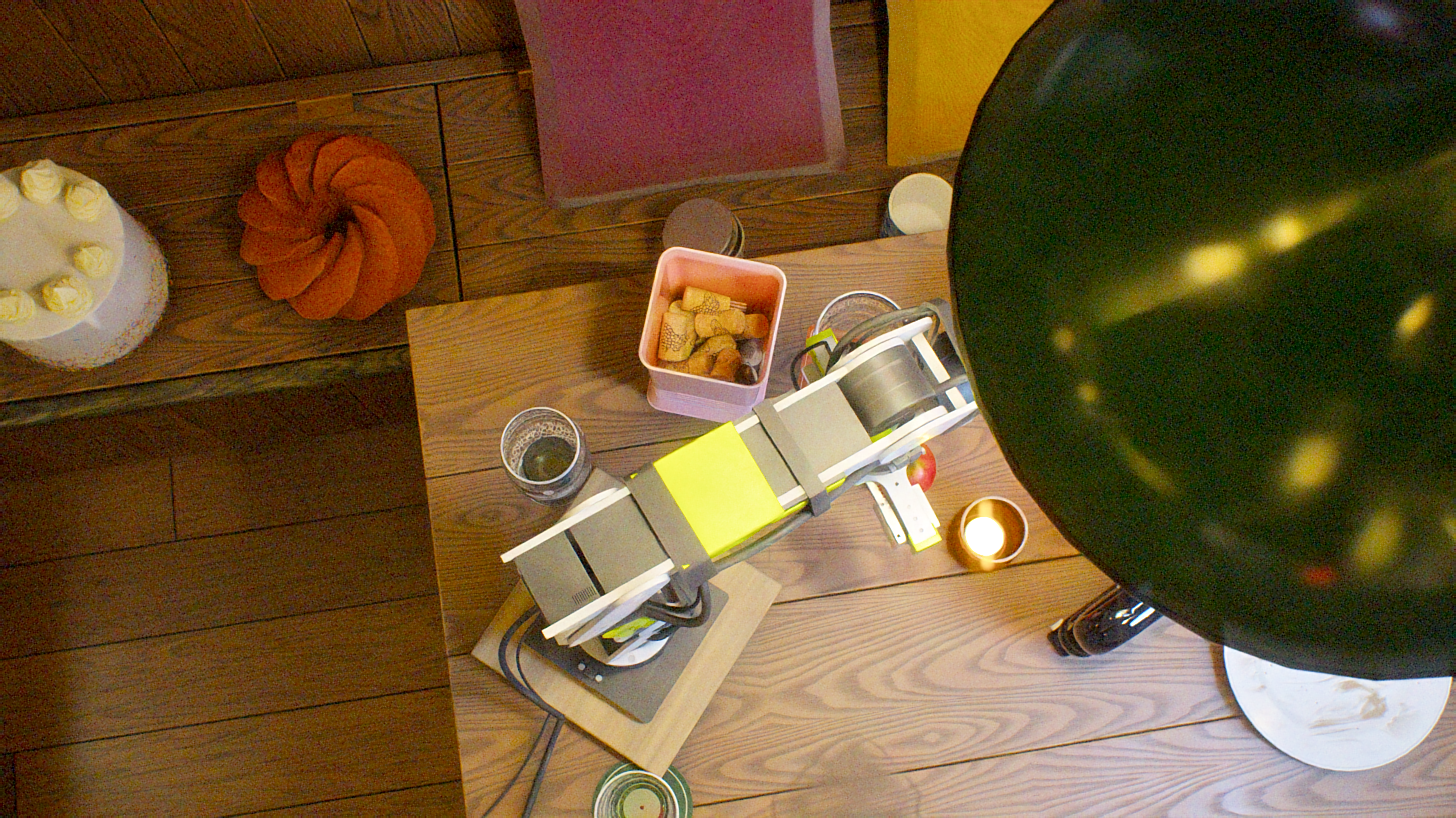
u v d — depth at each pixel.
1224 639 0.505
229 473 2.158
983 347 0.516
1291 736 1.337
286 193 1.678
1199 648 1.371
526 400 1.416
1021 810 1.338
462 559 1.382
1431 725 1.336
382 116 1.797
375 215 1.668
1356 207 0.431
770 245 1.767
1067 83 0.502
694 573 0.906
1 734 2.075
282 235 1.670
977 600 1.378
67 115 1.794
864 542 1.389
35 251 1.609
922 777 1.344
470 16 1.747
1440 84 0.408
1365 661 0.494
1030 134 0.508
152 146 1.786
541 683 1.340
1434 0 0.451
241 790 2.062
